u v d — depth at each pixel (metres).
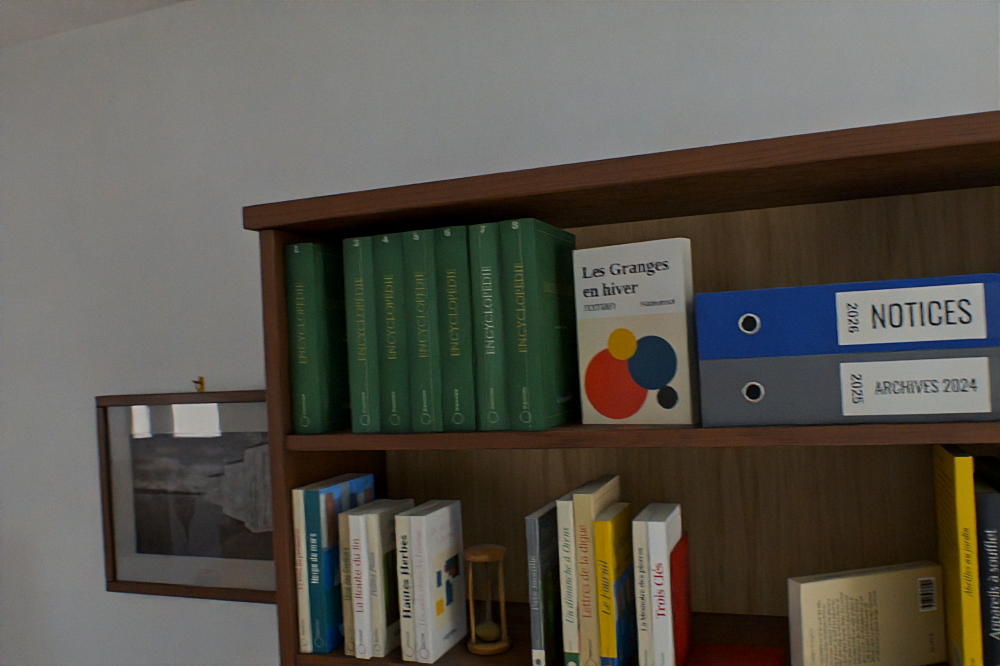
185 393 1.468
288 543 1.073
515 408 0.983
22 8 1.477
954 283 0.821
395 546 1.095
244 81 1.451
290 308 1.093
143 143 1.528
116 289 1.549
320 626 1.072
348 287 1.067
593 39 1.236
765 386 0.883
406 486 1.315
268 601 1.410
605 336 1.004
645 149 1.209
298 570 1.079
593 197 0.978
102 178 1.562
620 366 0.993
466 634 1.116
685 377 0.948
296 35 1.415
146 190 1.525
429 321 1.023
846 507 1.093
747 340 0.890
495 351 0.998
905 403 0.836
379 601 1.049
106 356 1.557
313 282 1.084
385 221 1.074
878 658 0.912
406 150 1.342
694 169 0.877
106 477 1.532
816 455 1.106
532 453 1.243
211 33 1.476
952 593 0.872
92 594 1.568
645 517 0.948
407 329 1.037
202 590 1.458
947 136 0.794
